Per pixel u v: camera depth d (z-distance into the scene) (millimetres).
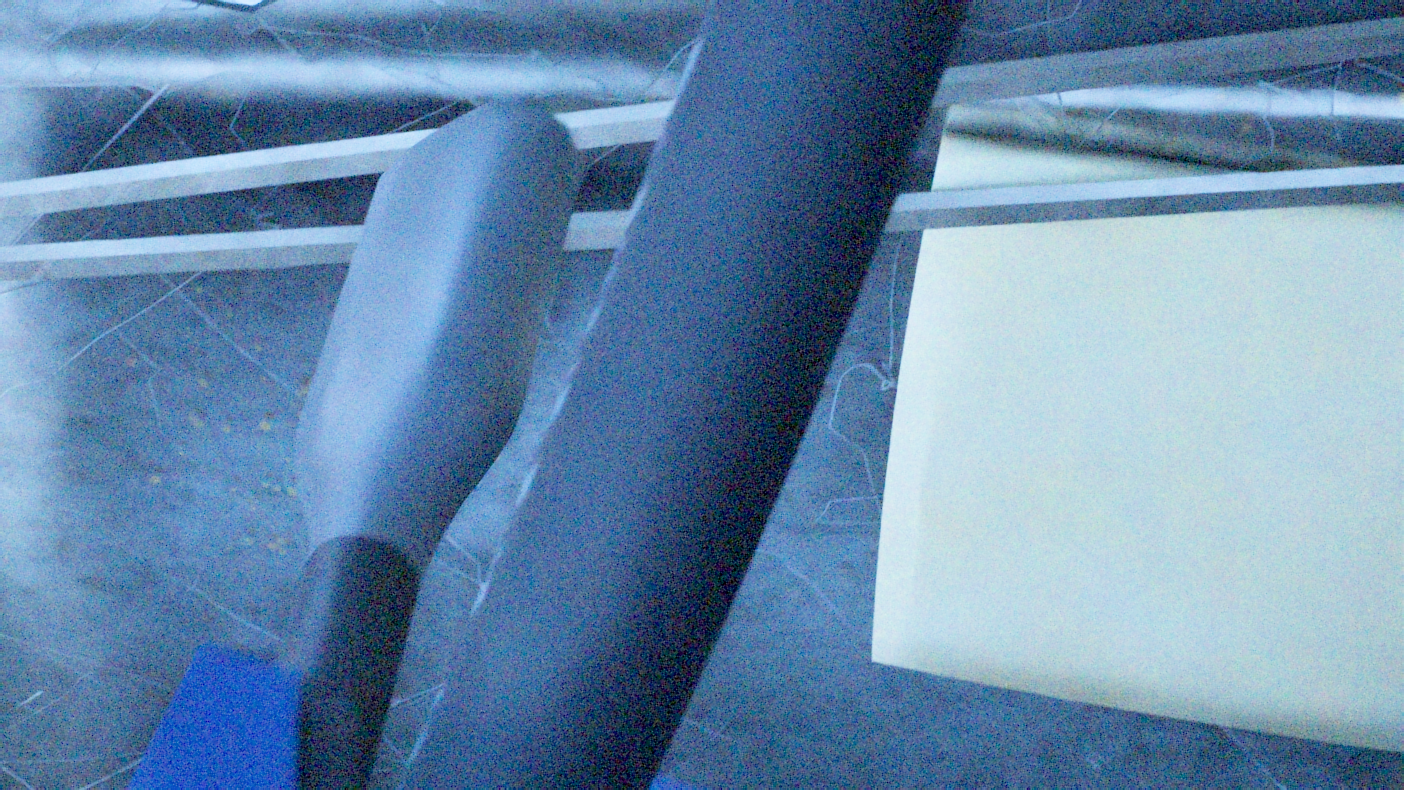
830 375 417
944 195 380
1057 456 412
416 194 205
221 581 468
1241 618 428
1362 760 454
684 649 86
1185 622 430
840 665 458
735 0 84
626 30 381
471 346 189
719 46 84
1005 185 382
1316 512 412
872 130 84
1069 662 439
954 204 378
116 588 474
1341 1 360
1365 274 383
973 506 421
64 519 464
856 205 84
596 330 86
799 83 83
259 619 473
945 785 474
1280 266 384
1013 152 381
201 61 396
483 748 87
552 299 415
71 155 411
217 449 447
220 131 404
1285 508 412
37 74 402
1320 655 430
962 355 403
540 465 86
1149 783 465
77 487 459
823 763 475
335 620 174
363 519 181
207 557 465
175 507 458
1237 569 421
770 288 84
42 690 495
